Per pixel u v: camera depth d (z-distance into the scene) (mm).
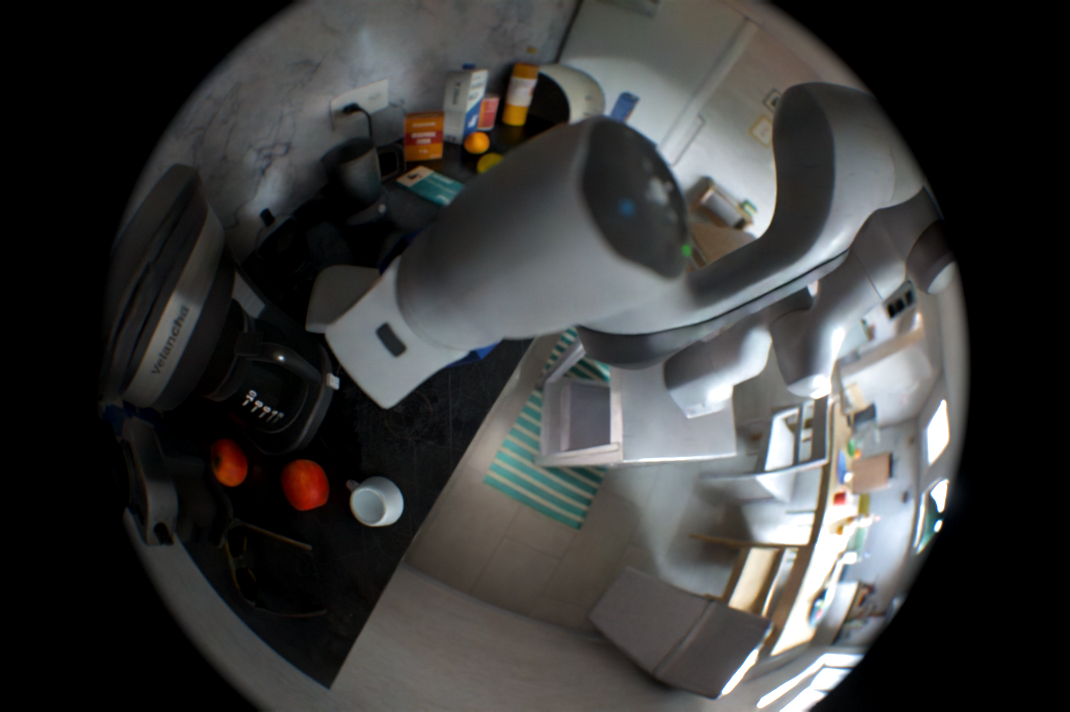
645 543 1229
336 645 194
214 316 104
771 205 1884
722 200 2238
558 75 600
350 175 310
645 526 1261
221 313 111
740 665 324
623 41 530
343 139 387
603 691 457
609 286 89
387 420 342
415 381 168
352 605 236
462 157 550
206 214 73
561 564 1114
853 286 181
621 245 80
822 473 893
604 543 1190
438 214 471
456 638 587
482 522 1110
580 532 1187
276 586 201
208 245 81
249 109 120
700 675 376
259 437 246
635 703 374
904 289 937
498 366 403
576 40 598
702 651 452
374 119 415
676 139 862
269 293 341
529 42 531
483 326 130
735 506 1423
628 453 553
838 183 65
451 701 275
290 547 238
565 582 1085
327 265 386
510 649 642
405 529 301
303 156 325
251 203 277
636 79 688
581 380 1276
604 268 83
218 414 254
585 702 383
